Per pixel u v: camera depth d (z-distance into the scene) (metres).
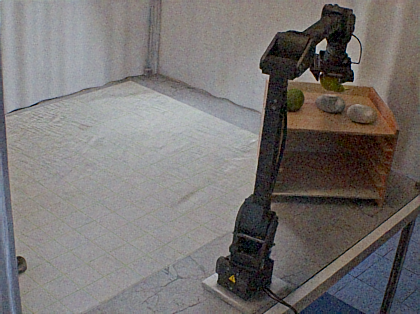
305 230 1.755
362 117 1.812
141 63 2.723
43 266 1.520
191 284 1.510
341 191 1.895
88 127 2.235
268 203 1.441
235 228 1.449
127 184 1.904
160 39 2.705
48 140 2.122
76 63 2.465
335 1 2.096
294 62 1.307
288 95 1.852
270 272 1.484
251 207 1.427
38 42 2.305
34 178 1.891
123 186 1.892
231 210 1.819
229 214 1.799
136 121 2.309
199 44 2.571
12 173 1.907
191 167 2.030
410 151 2.071
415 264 3.055
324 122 1.819
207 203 1.843
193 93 2.594
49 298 1.418
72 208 1.762
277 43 1.354
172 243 1.653
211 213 1.797
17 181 1.867
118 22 2.554
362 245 1.713
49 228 1.666
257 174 1.400
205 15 2.503
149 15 2.661
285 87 1.324
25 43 2.252
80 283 1.477
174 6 2.603
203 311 1.426
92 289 1.461
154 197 1.850
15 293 0.843
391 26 1.984
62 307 1.396
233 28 2.441
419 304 2.781
